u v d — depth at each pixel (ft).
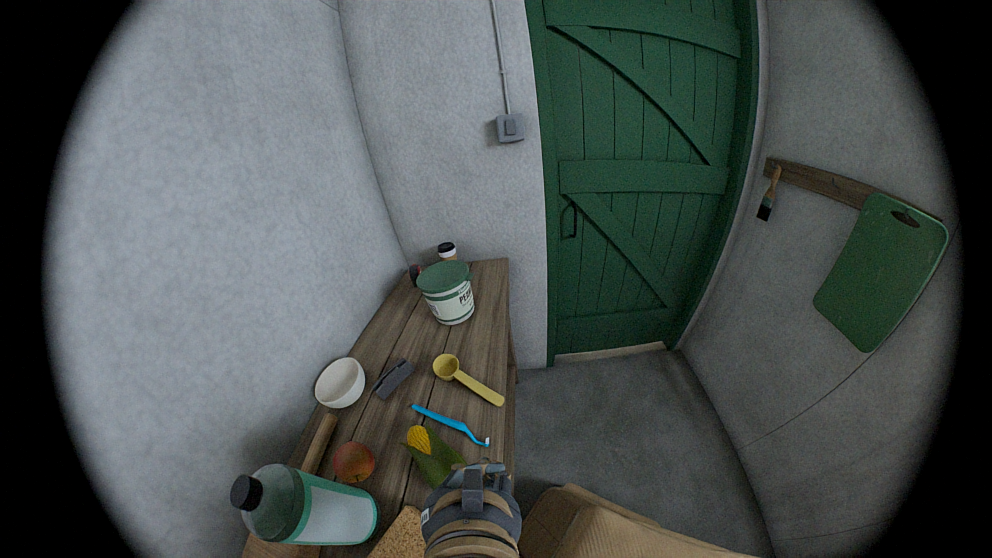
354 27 1.123
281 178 0.992
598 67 1.552
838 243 0.712
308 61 0.929
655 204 2.360
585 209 2.434
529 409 3.402
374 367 1.413
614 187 2.238
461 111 1.734
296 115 0.998
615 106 1.773
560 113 1.891
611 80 1.614
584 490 1.740
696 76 1.369
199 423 0.349
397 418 1.069
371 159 1.995
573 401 3.389
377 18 1.106
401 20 1.155
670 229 2.533
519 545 1.240
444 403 1.147
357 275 1.825
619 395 3.284
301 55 0.844
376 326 1.822
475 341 1.554
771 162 1.328
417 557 0.422
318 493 0.403
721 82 1.312
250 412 0.648
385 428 1.011
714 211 2.279
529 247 2.571
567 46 1.461
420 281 1.611
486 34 1.290
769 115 1.147
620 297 3.277
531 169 2.047
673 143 1.892
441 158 2.009
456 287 1.549
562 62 1.570
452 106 1.705
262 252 0.895
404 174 2.106
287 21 0.582
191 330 0.434
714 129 1.671
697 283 2.893
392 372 1.195
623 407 3.077
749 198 1.843
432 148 1.948
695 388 2.925
